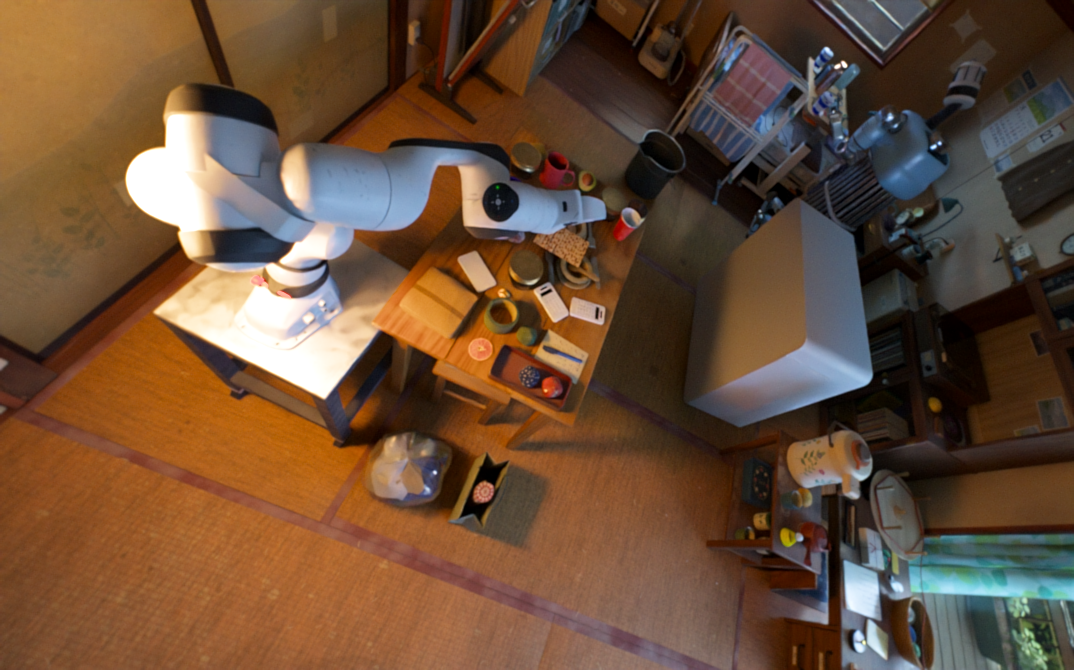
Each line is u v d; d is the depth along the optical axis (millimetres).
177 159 486
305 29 1488
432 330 1127
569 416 1212
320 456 1457
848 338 1735
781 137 3291
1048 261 2323
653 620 1756
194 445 1321
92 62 994
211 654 1169
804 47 3444
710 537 2035
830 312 1750
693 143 3373
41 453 1171
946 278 2842
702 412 2319
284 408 1318
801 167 3260
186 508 1259
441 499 1575
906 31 3232
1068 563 1722
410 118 2195
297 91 1601
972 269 2704
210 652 1169
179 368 1377
